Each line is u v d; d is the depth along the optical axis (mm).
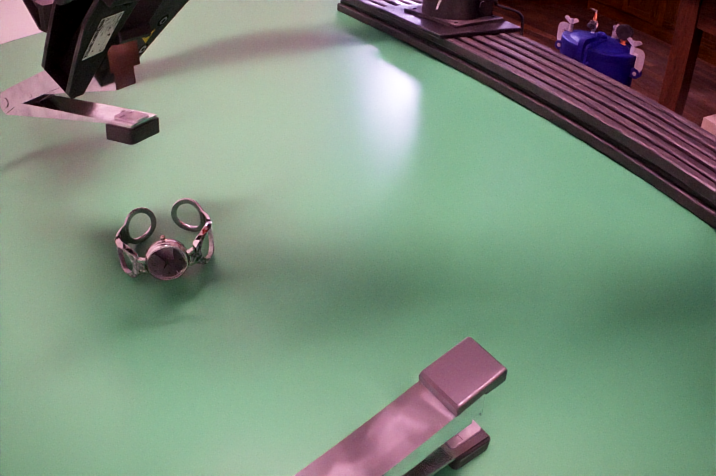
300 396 282
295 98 558
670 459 252
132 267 352
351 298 340
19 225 382
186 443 255
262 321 322
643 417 274
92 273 345
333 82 594
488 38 659
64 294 329
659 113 515
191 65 632
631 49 1954
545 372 299
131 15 277
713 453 252
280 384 288
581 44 1923
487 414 277
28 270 344
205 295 336
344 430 268
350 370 297
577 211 423
